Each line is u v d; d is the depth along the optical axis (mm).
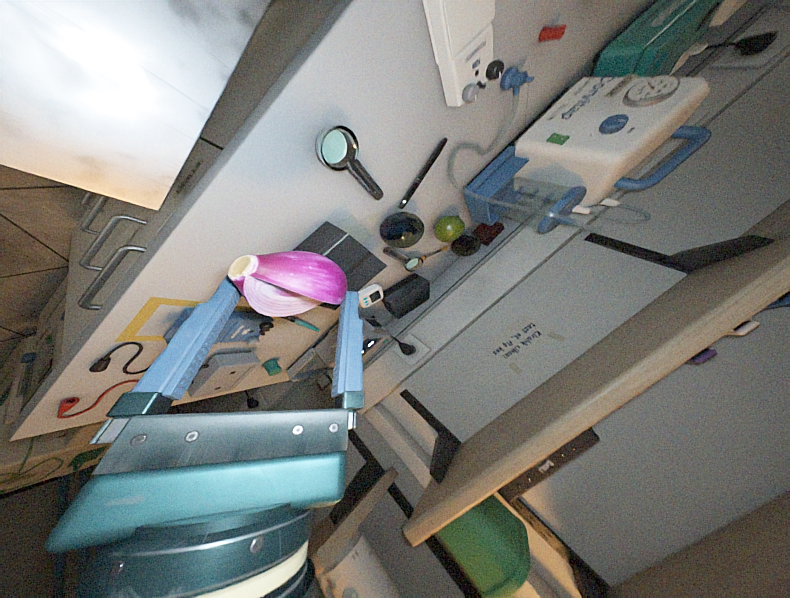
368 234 386
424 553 560
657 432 446
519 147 419
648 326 387
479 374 612
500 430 457
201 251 248
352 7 182
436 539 553
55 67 152
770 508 357
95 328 244
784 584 292
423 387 668
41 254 741
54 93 158
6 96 149
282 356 512
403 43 219
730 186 494
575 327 548
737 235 470
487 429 524
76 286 463
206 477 77
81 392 286
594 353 460
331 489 86
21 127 160
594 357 440
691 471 416
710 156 522
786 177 462
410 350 614
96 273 420
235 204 234
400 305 576
